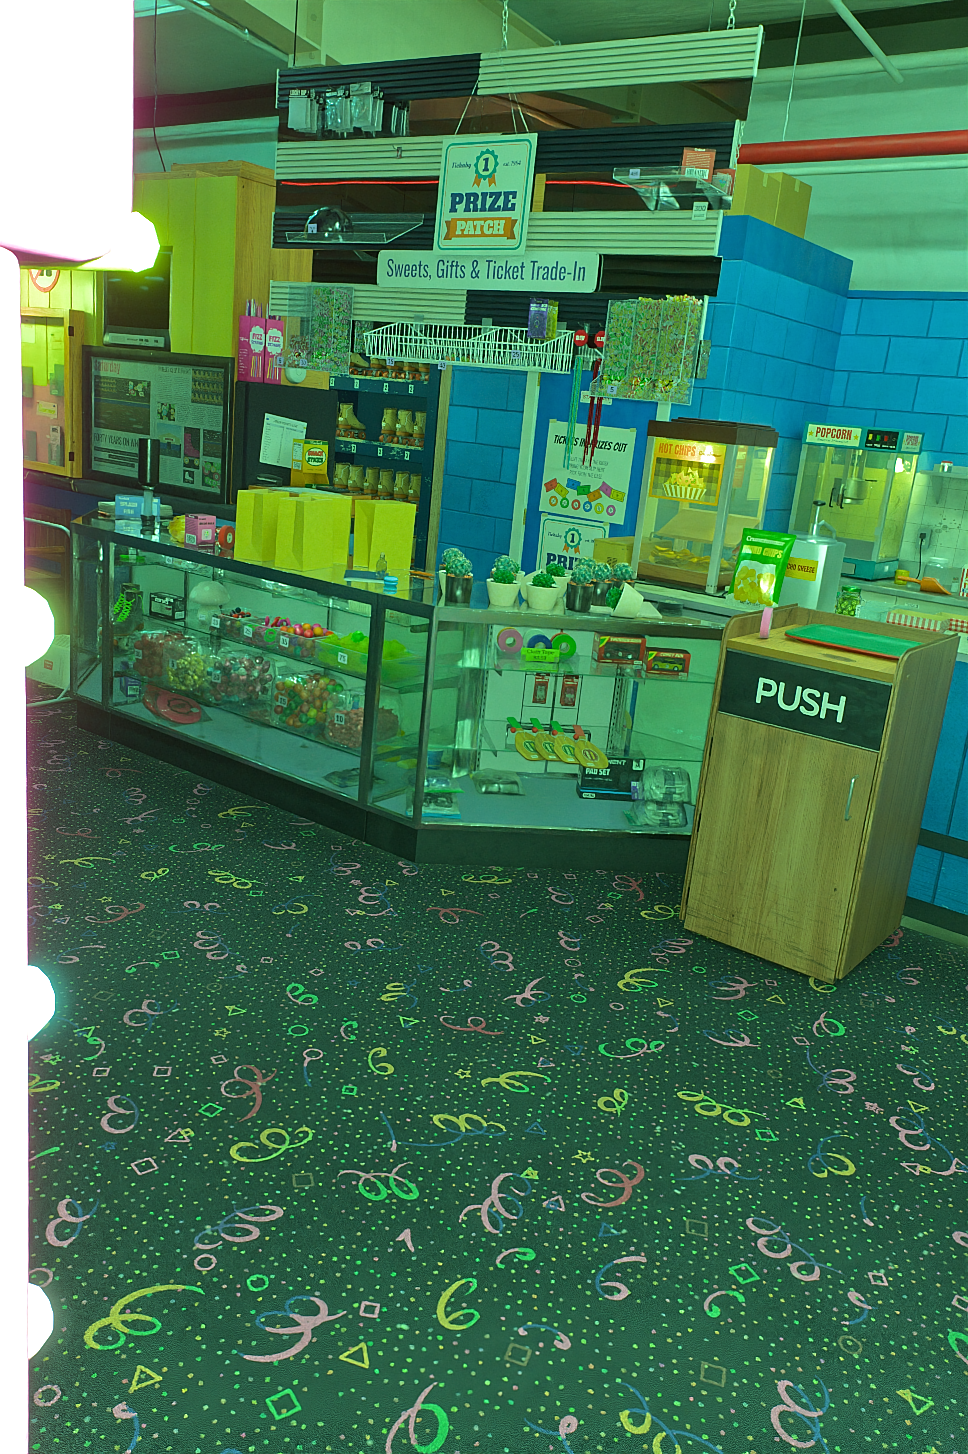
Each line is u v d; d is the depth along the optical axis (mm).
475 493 6808
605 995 3385
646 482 4681
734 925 3719
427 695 4014
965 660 3816
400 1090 2824
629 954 3660
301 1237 2307
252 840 4278
